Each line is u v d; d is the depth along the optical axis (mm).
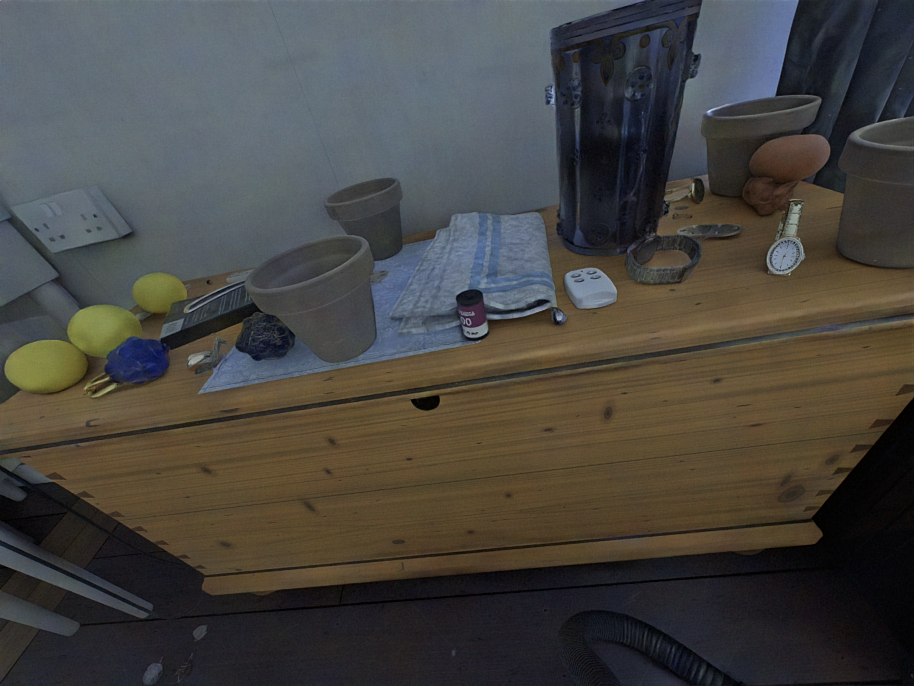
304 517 524
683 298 329
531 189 621
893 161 259
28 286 635
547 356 313
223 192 622
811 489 483
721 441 417
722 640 551
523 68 519
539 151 585
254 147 580
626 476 461
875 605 483
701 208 470
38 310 715
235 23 488
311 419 390
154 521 530
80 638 747
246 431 402
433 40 499
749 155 434
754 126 408
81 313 436
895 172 260
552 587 650
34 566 591
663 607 596
